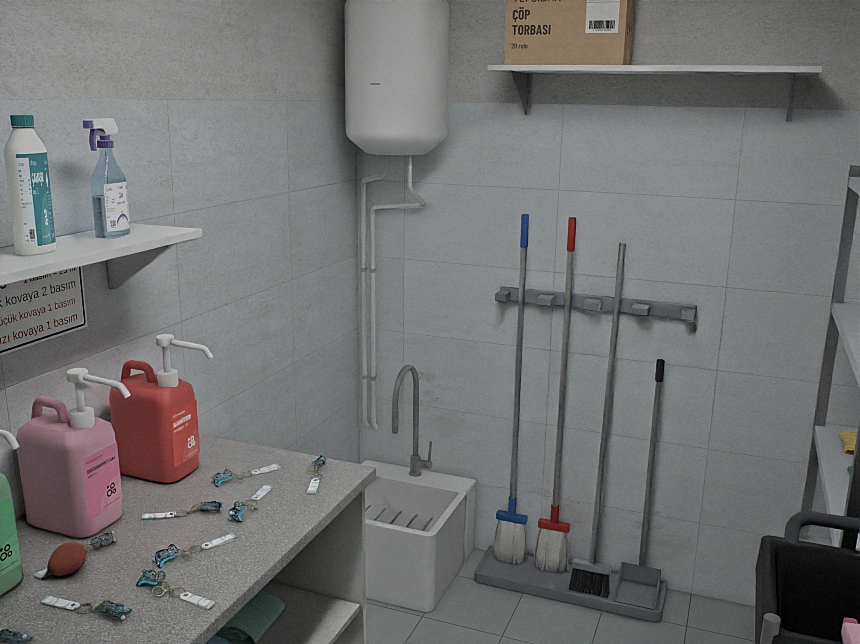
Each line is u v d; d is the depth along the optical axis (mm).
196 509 1849
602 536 3181
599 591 3008
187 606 1493
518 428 3117
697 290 2829
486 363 3186
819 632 1585
